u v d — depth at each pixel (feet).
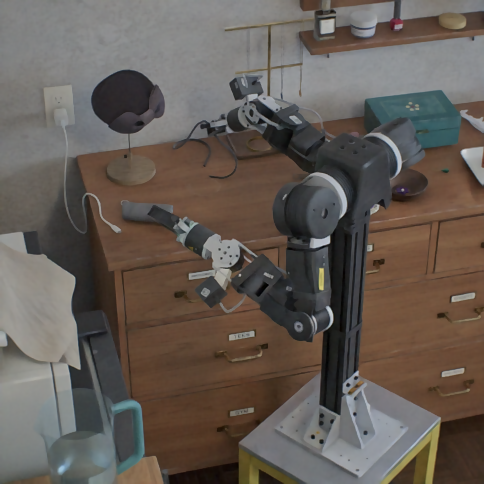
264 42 10.225
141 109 9.569
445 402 11.024
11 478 7.395
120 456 7.663
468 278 10.223
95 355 8.421
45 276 7.748
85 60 9.904
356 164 7.929
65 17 9.646
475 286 10.296
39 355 7.105
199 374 10.073
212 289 8.144
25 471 7.390
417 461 9.876
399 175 9.953
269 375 10.282
